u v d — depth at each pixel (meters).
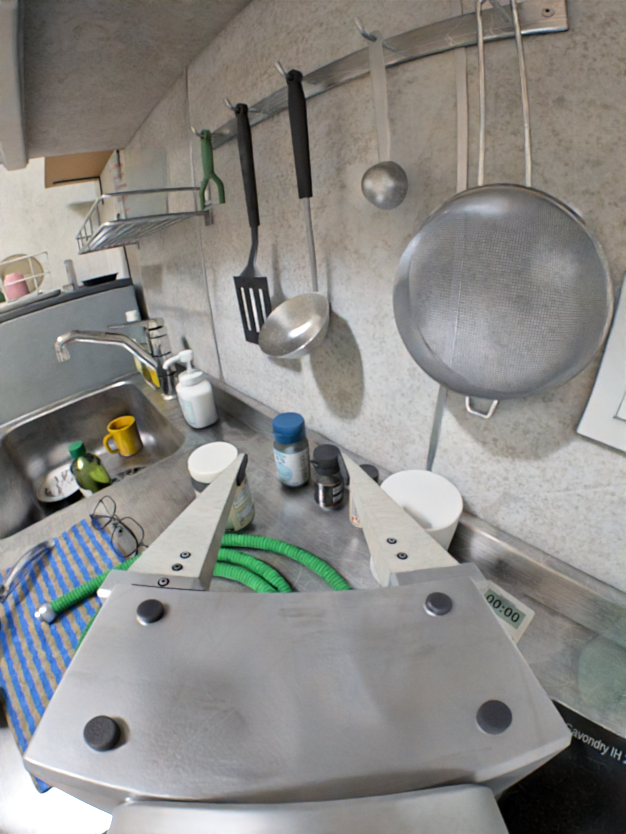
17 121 0.250
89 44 0.193
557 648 0.213
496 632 0.053
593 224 0.138
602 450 0.188
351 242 0.280
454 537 0.315
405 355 0.293
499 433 0.251
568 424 0.203
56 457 0.730
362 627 0.057
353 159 0.235
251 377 0.529
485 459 0.271
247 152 0.276
